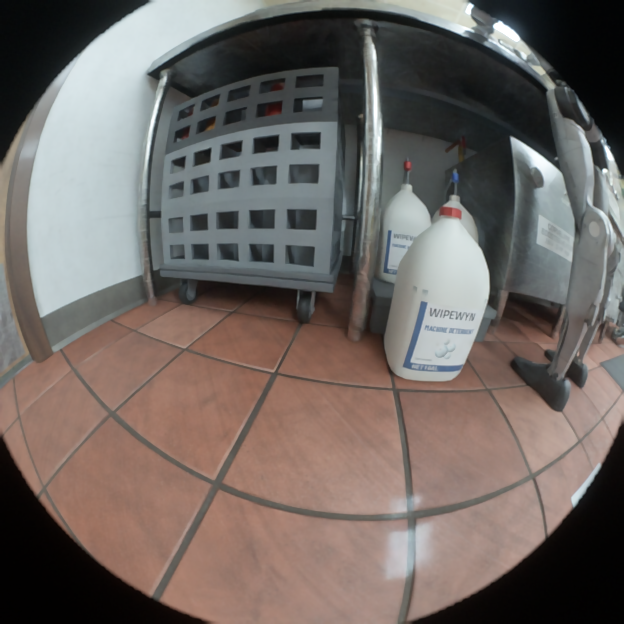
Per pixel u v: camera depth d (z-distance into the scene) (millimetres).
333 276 419
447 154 758
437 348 276
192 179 417
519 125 270
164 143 477
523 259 347
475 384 282
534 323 534
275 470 169
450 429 204
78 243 284
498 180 356
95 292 366
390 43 204
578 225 110
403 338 303
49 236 181
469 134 551
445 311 255
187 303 564
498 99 223
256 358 365
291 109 317
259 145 409
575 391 141
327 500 137
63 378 172
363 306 401
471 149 681
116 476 94
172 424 199
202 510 107
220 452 179
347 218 901
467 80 228
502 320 567
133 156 377
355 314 411
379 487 146
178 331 427
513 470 100
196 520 93
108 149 273
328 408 263
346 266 1095
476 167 456
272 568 60
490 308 398
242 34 186
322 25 173
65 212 214
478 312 245
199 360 339
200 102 326
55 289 226
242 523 103
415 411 248
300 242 420
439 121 558
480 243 506
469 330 256
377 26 145
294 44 258
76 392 166
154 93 306
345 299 706
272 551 78
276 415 246
